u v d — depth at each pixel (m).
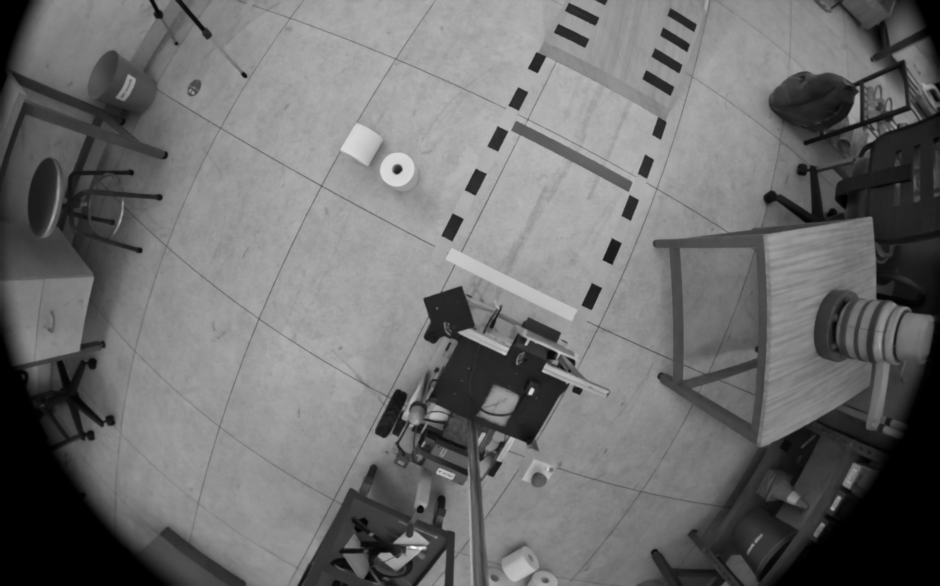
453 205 1.189
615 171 1.215
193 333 1.105
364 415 1.091
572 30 1.255
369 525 0.879
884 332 0.420
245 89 1.231
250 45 1.257
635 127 1.238
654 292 1.164
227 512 0.999
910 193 0.536
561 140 1.225
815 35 1.353
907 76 0.681
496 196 1.195
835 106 0.987
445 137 1.218
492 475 0.885
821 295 0.620
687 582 0.974
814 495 0.787
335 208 1.180
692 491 1.056
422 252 1.167
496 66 1.256
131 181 1.174
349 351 1.120
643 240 1.186
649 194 1.208
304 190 1.185
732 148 1.241
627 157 1.223
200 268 1.139
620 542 1.025
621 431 1.097
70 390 0.915
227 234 1.159
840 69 1.333
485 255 1.170
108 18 0.922
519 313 1.148
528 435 0.757
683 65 1.230
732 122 1.256
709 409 0.801
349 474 1.057
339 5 1.283
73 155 1.019
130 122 1.208
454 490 1.059
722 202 1.211
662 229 1.193
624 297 1.160
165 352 1.088
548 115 1.236
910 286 0.549
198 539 0.958
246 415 1.072
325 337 1.123
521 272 1.165
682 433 1.094
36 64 0.673
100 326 1.083
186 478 1.011
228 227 1.162
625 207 1.199
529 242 1.178
